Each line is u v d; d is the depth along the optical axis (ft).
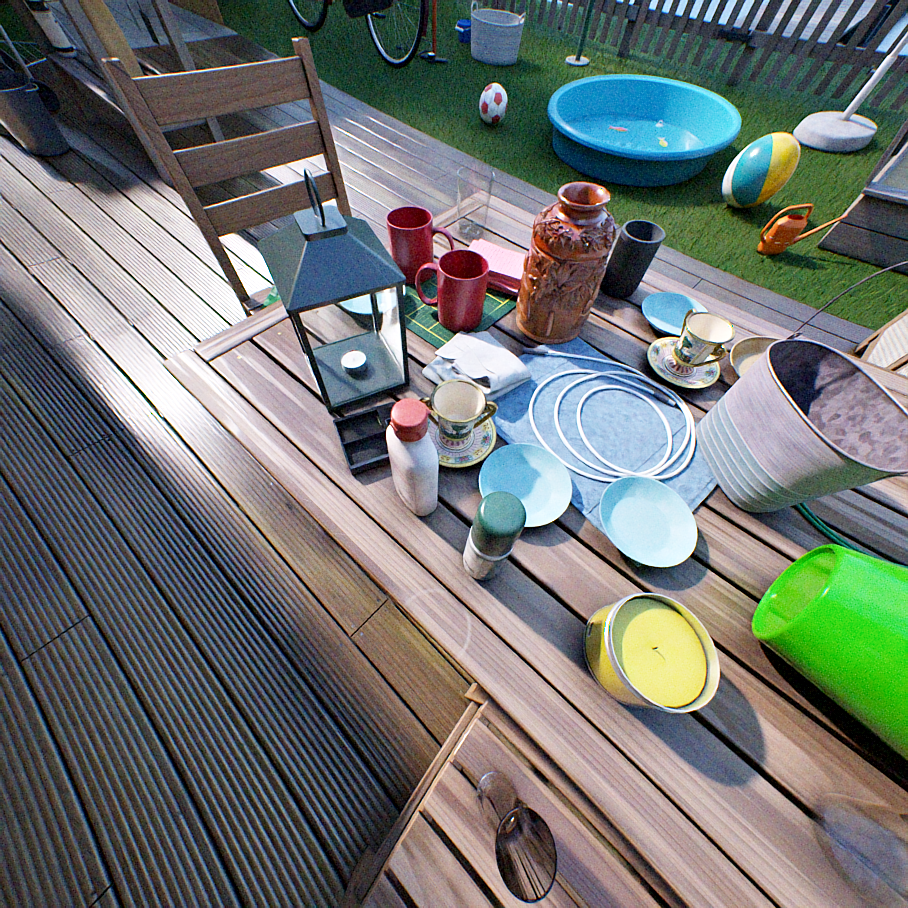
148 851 2.762
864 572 1.088
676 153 7.521
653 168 7.864
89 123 8.320
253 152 3.080
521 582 1.423
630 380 1.963
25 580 3.637
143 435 4.503
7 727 3.098
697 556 1.508
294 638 3.446
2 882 2.701
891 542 1.569
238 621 3.504
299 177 7.822
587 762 1.153
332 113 9.471
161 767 2.975
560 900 1.678
